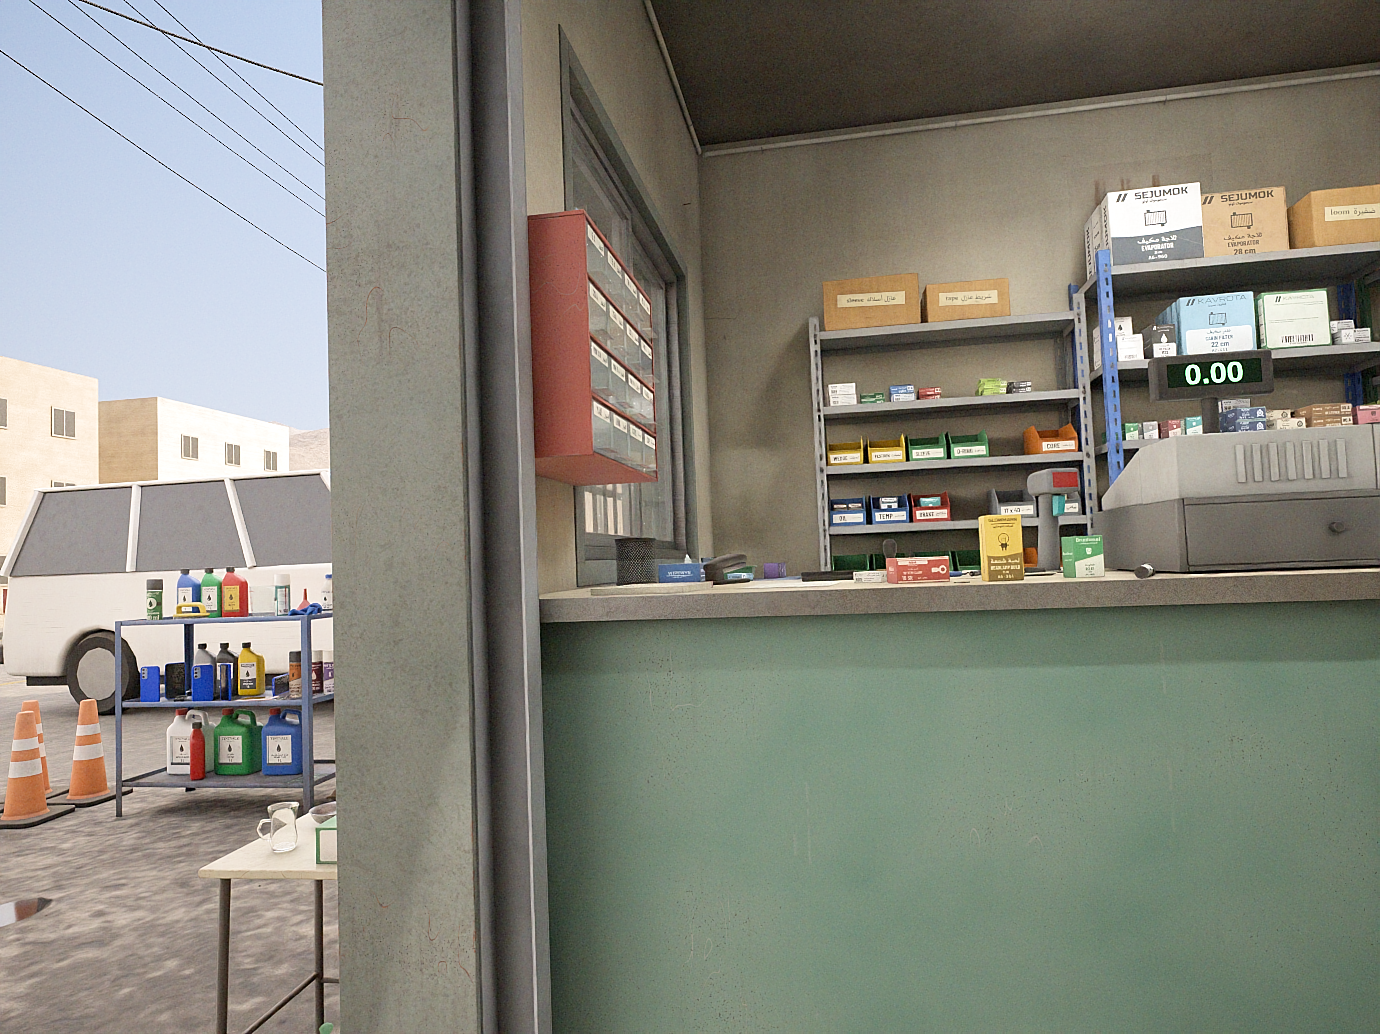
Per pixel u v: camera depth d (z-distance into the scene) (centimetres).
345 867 119.6
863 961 117.1
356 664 120.7
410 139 122.7
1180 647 111.9
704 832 121.7
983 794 115.4
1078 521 304.1
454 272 120.6
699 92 323.6
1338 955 107.2
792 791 119.8
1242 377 125.3
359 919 118.9
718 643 122.5
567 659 126.2
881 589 115.6
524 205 124.9
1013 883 114.2
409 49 123.4
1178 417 328.0
